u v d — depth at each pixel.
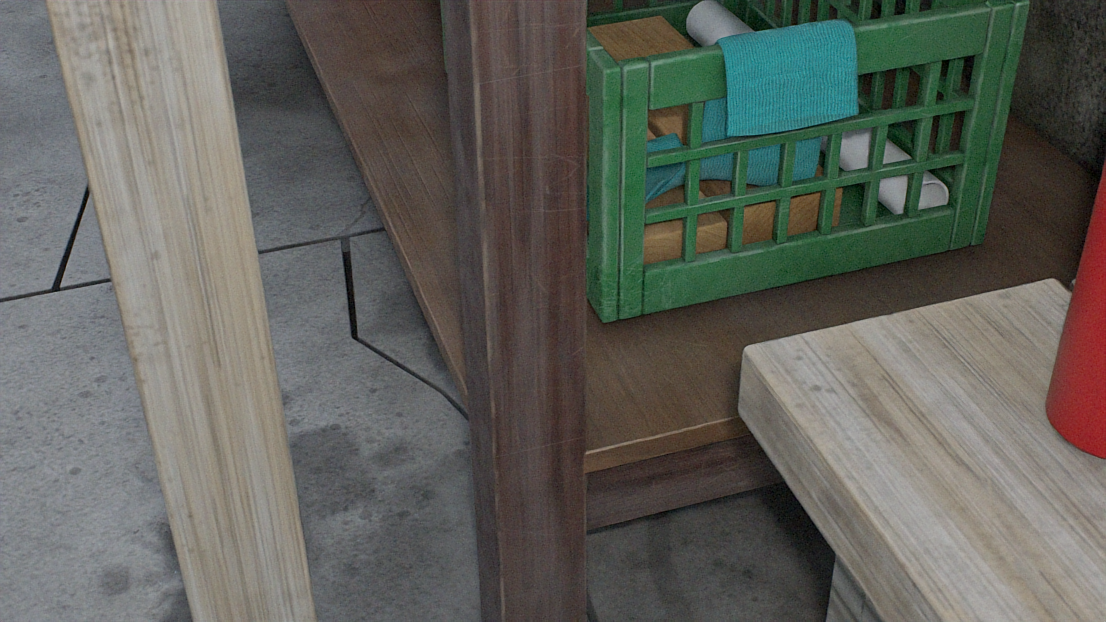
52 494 1.154
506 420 0.823
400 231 1.070
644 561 1.082
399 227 1.074
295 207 1.522
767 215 1.002
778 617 1.034
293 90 1.753
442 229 1.071
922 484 0.537
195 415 0.614
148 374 0.595
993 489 0.534
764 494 1.141
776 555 1.085
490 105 0.702
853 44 0.879
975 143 0.968
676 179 0.957
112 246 0.556
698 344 0.947
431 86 1.270
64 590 1.066
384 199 1.109
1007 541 0.511
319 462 1.182
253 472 0.642
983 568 0.501
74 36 0.504
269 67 1.808
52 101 1.738
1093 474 0.540
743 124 0.876
